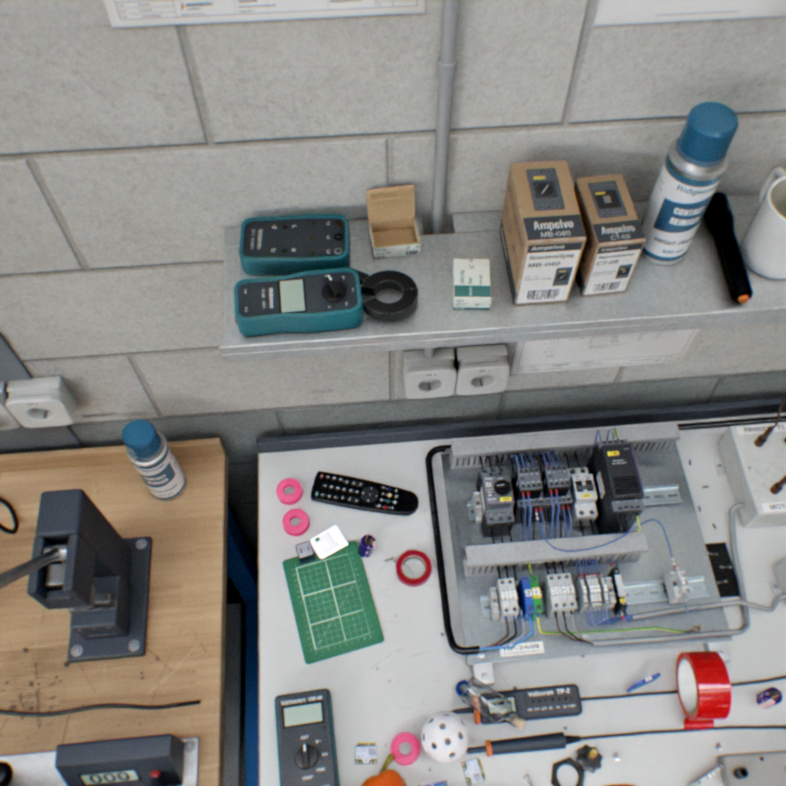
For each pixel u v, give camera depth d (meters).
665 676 1.318
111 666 1.315
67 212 0.986
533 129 0.942
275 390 1.384
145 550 1.395
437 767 1.247
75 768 1.159
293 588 1.379
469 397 1.465
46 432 1.422
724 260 0.985
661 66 0.882
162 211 0.999
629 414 1.511
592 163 0.997
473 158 0.972
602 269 0.941
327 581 1.386
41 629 1.343
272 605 1.367
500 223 1.039
